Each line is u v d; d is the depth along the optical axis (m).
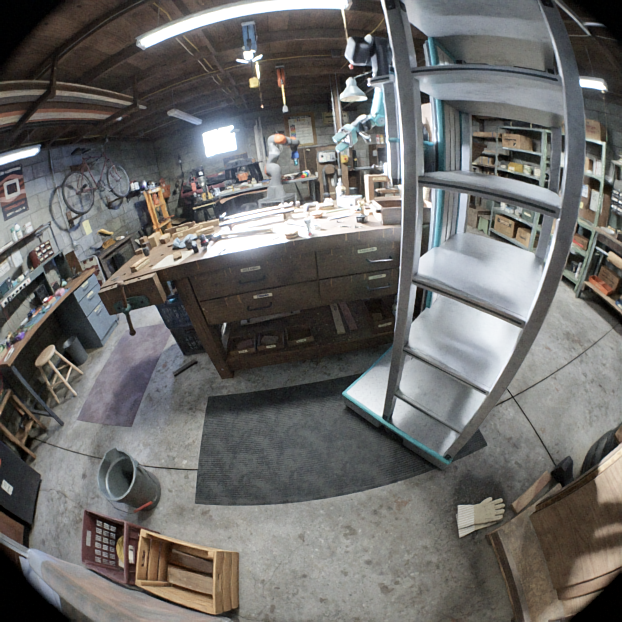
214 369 1.643
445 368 0.667
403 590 0.467
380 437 1.129
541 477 0.673
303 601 0.472
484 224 3.364
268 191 2.834
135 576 0.337
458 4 0.158
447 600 0.361
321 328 1.653
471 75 0.256
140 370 1.659
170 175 4.457
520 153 2.398
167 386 1.520
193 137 4.094
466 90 0.353
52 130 1.048
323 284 1.260
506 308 0.462
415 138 0.418
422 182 0.468
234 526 0.778
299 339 1.527
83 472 0.841
